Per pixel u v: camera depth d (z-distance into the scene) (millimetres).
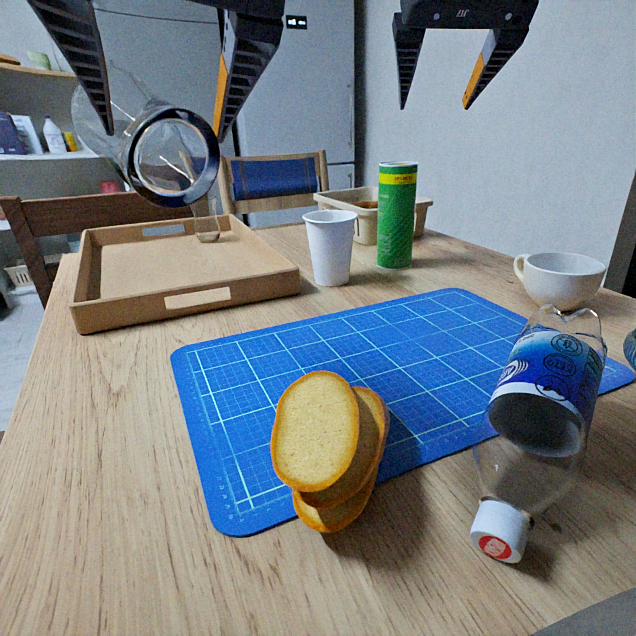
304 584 266
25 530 308
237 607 254
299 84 2435
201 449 371
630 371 463
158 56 2190
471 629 241
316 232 673
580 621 208
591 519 303
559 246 1680
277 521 304
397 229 749
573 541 288
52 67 2484
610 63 1392
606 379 451
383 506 316
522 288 687
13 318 2442
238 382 461
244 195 1547
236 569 276
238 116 2440
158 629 246
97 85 295
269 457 359
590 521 301
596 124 1457
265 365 490
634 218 1476
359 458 300
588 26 1435
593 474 339
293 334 558
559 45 1521
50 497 332
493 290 682
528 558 278
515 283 707
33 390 462
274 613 251
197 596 261
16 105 2484
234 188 1554
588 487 328
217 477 342
